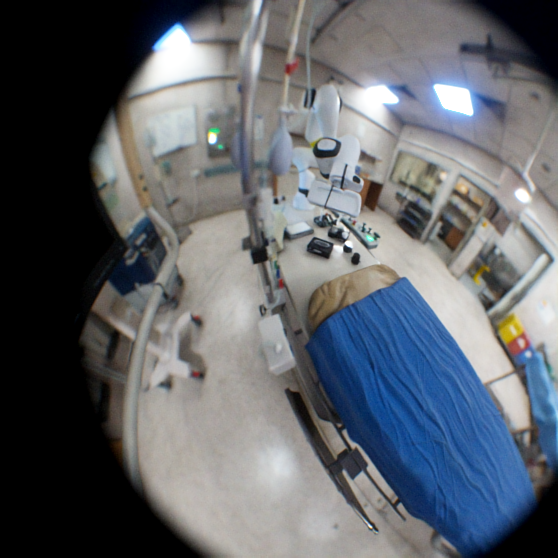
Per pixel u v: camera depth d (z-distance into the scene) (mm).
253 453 434
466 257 2503
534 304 1089
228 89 626
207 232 1536
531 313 1154
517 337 1316
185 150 773
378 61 742
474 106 631
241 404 612
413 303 439
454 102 833
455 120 1215
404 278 515
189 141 738
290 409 720
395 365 282
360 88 1557
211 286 1064
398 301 424
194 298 901
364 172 3333
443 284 2404
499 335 1713
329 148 344
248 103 82
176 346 492
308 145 2129
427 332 370
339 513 282
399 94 1397
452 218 4436
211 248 1370
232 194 1870
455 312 1930
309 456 540
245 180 157
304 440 606
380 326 346
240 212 2133
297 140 1939
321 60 874
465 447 143
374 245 837
